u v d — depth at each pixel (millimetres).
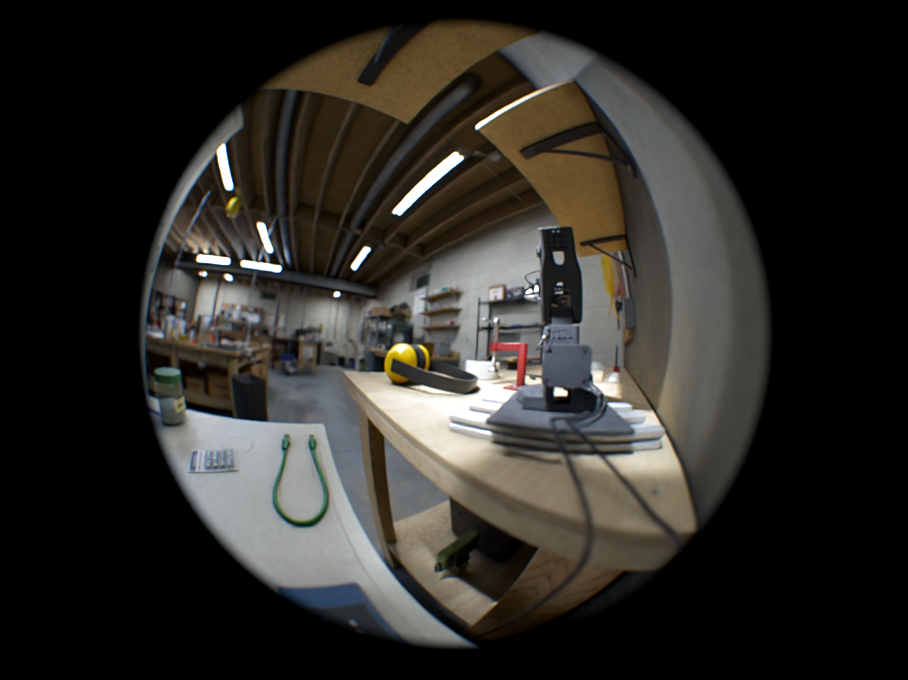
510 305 2078
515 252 2106
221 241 1410
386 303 4982
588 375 150
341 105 544
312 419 1668
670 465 53
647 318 280
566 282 229
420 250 3275
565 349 164
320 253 3352
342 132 745
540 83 204
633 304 494
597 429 111
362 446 433
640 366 367
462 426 179
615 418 125
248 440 146
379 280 5109
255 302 4268
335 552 59
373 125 876
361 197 1908
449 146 1228
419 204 1952
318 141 853
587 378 150
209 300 2687
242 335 2717
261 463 121
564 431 124
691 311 76
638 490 50
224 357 871
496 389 424
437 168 1303
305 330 4890
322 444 237
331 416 1911
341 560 53
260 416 928
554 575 53
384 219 2474
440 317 3065
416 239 2740
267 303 4638
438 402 293
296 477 135
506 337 2112
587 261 1456
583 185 272
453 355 2711
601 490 66
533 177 295
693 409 58
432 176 1434
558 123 145
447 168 1295
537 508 68
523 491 84
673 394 109
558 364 166
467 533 325
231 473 67
